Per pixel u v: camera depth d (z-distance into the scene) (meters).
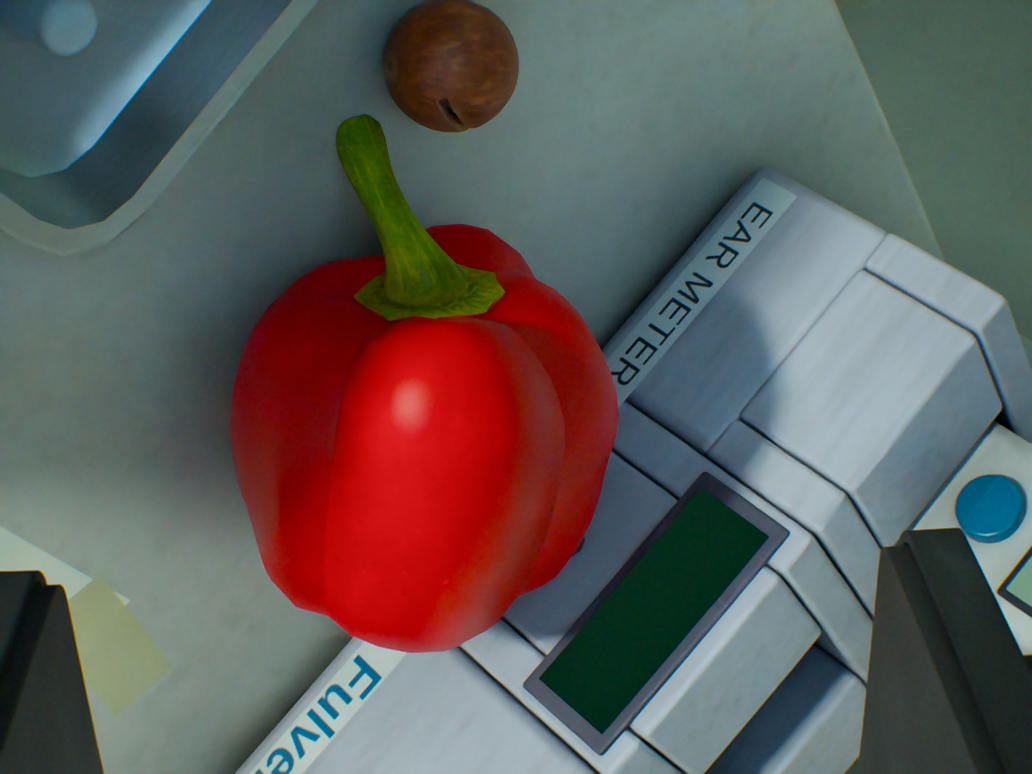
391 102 0.347
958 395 0.387
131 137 0.295
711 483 0.389
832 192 0.467
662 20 0.387
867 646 0.421
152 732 0.393
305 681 0.421
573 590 0.394
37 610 0.144
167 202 0.322
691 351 0.411
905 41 0.654
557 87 0.376
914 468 0.390
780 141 0.440
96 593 0.359
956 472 0.408
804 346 0.397
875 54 0.658
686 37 0.396
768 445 0.389
